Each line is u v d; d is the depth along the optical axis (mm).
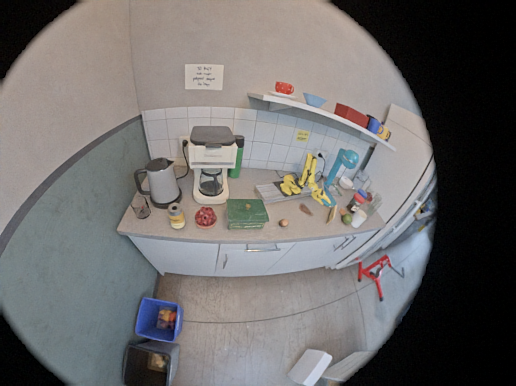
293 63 473
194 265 936
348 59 313
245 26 370
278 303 996
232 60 526
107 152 533
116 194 631
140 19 327
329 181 701
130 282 708
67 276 295
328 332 635
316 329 706
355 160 467
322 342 580
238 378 508
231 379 507
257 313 955
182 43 466
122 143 640
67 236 329
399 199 410
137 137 786
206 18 353
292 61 466
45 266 219
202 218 585
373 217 586
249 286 1159
